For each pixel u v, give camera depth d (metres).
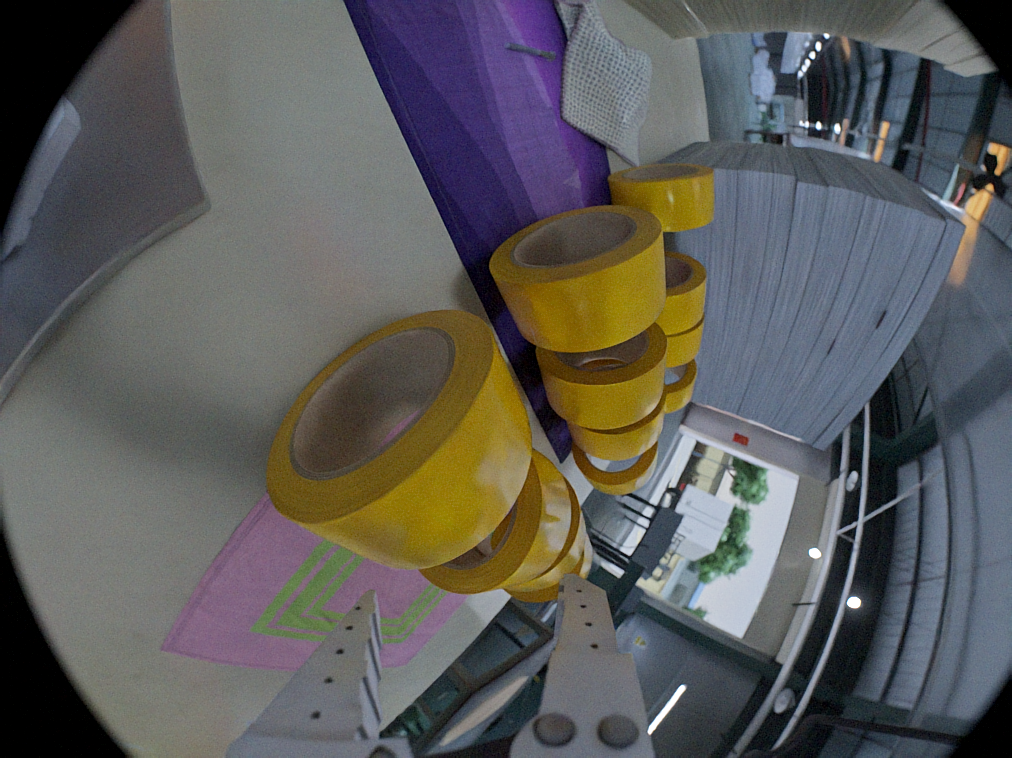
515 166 0.174
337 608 0.163
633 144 0.270
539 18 0.120
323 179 0.095
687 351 0.320
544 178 0.197
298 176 0.085
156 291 0.052
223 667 0.075
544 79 0.155
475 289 0.190
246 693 0.084
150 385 0.057
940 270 0.115
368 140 0.101
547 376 0.220
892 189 0.139
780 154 0.274
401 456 0.069
